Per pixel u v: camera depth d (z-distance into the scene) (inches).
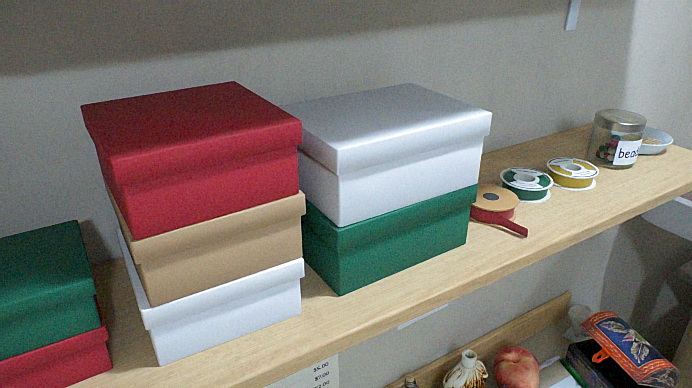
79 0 16.09
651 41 34.72
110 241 19.92
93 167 18.43
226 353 15.70
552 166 26.56
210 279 14.69
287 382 28.90
